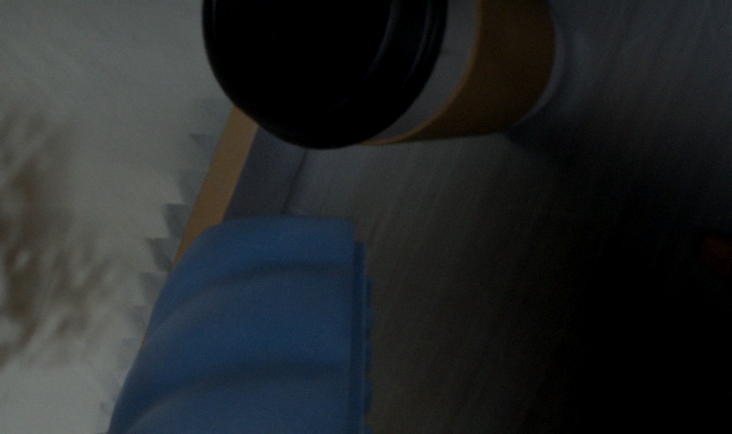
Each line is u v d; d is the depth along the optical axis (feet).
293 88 1.100
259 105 1.115
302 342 0.394
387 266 1.452
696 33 1.212
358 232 1.474
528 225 1.343
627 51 1.260
